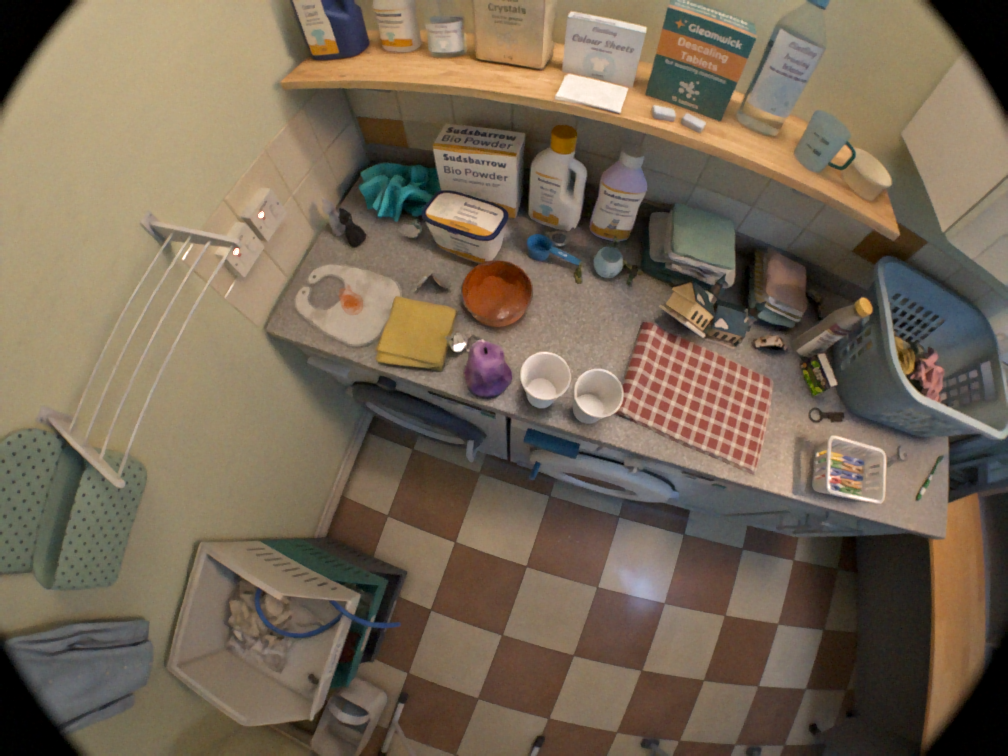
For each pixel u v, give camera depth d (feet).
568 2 1.754
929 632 2.806
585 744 4.032
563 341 2.814
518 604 4.787
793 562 4.751
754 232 2.860
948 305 2.106
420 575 4.937
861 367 2.269
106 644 1.533
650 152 2.600
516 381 2.721
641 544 5.004
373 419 5.688
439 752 4.027
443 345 2.758
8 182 0.803
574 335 2.829
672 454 2.521
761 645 4.360
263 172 2.384
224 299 2.468
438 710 4.267
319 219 3.224
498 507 5.239
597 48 1.683
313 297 2.999
